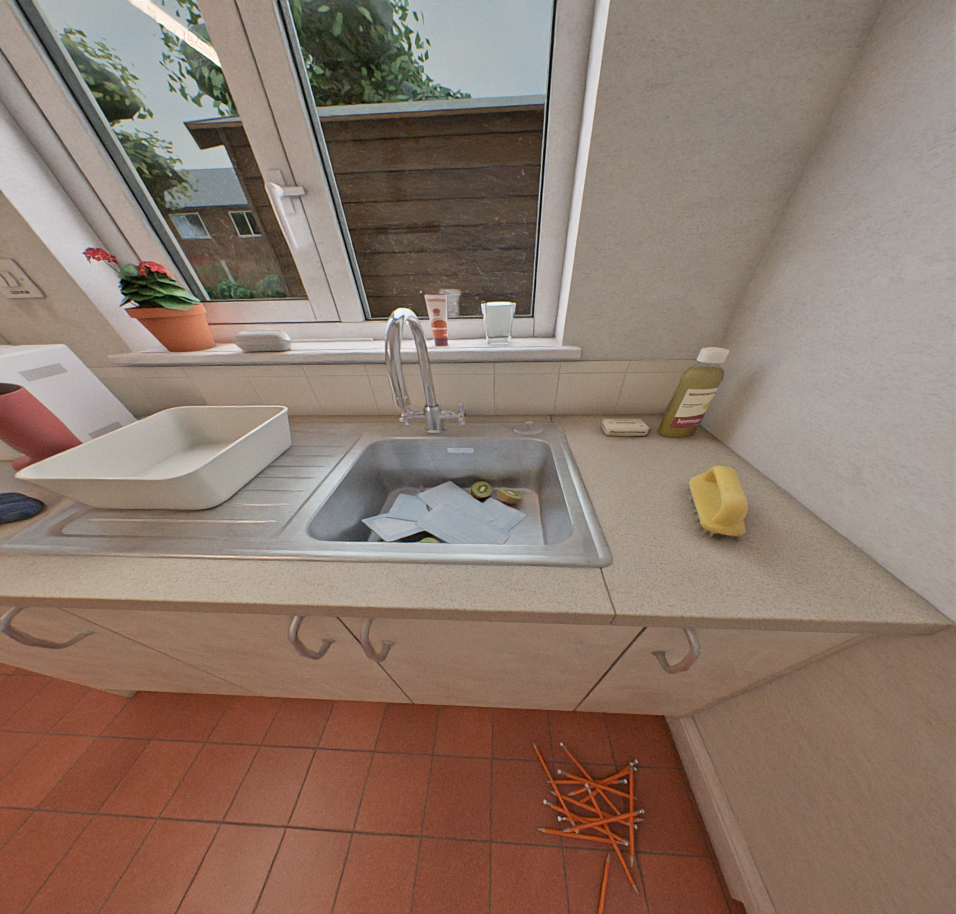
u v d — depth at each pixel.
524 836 0.716
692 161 0.513
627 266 0.617
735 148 0.501
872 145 0.420
